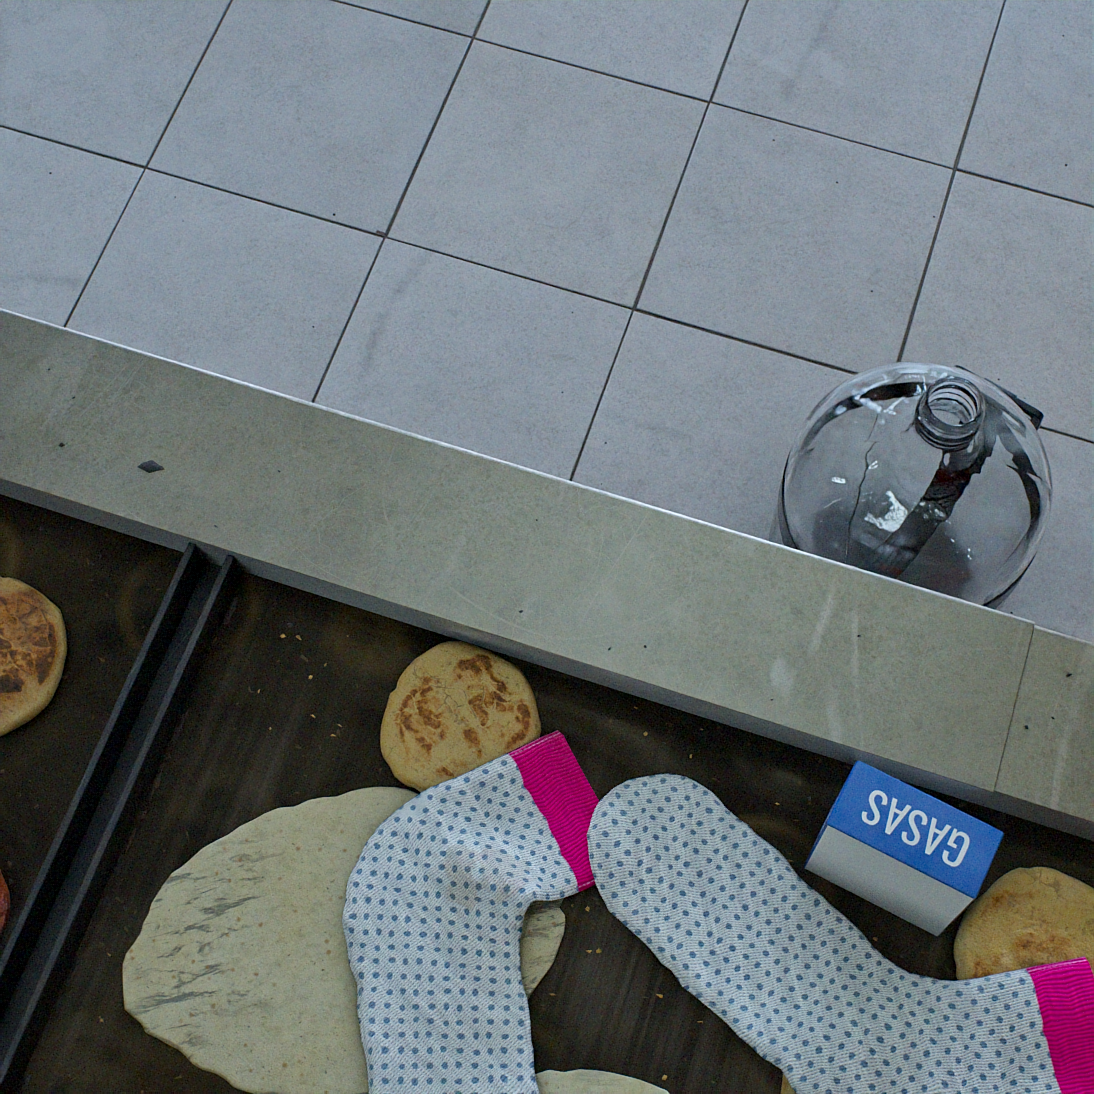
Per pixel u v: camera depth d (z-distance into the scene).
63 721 1.074
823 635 1.059
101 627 1.098
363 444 1.108
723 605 1.066
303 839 1.041
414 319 2.214
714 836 1.037
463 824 1.032
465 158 2.308
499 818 1.038
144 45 2.379
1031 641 1.059
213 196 2.285
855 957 1.011
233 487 1.097
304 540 1.083
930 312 2.219
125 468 1.102
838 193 2.288
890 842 0.944
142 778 1.041
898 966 1.017
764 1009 0.998
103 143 2.317
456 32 2.389
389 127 2.327
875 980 1.003
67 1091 0.990
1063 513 2.111
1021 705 1.043
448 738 1.054
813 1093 0.966
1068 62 2.370
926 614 1.064
